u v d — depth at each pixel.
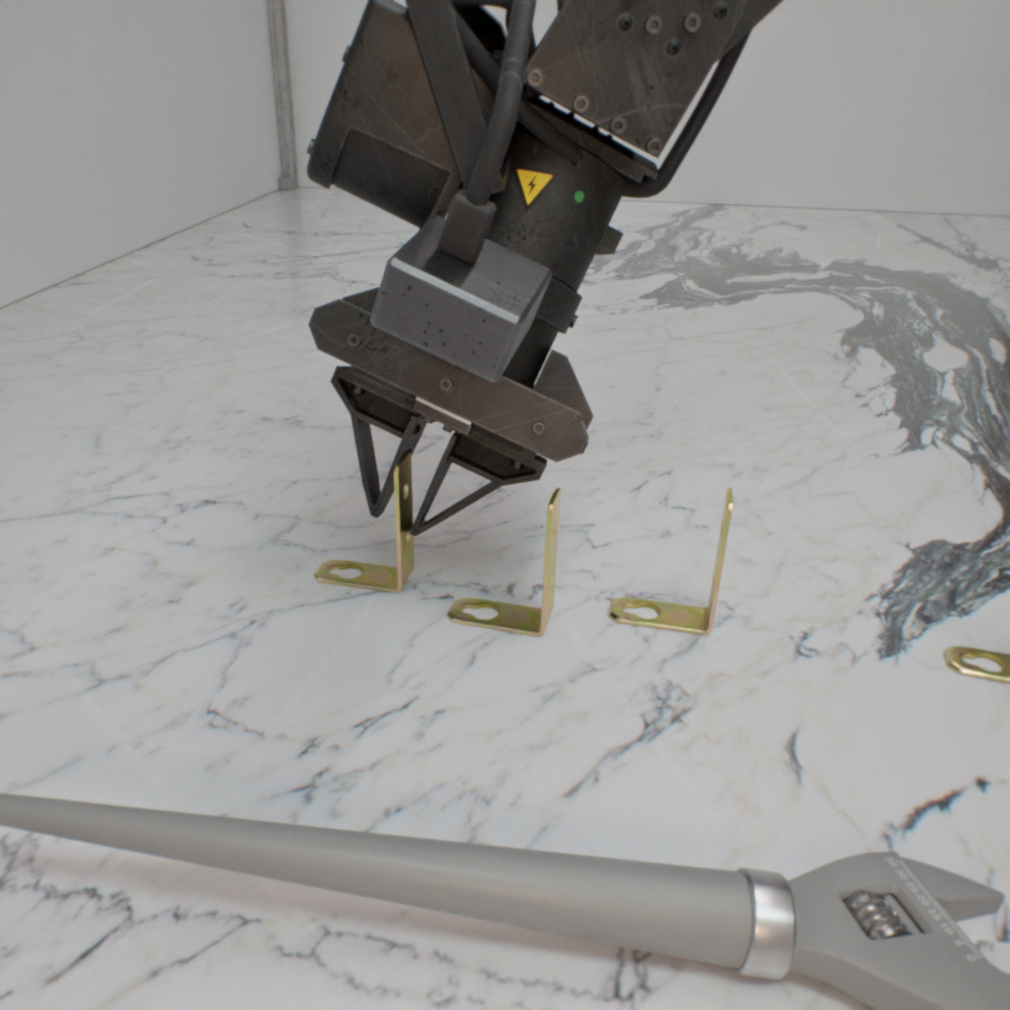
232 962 0.228
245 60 1.227
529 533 0.432
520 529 0.435
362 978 0.225
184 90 1.058
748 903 0.220
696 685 0.332
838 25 1.235
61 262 0.842
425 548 0.417
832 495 0.477
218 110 1.154
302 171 1.410
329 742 0.301
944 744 0.307
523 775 0.289
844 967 0.216
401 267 0.248
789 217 1.270
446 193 0.323
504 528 0.436
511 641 0.354
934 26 1.222
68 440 0.518
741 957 0.218
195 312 0.764
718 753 0.300
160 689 0.323
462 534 0.430
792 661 0.346
